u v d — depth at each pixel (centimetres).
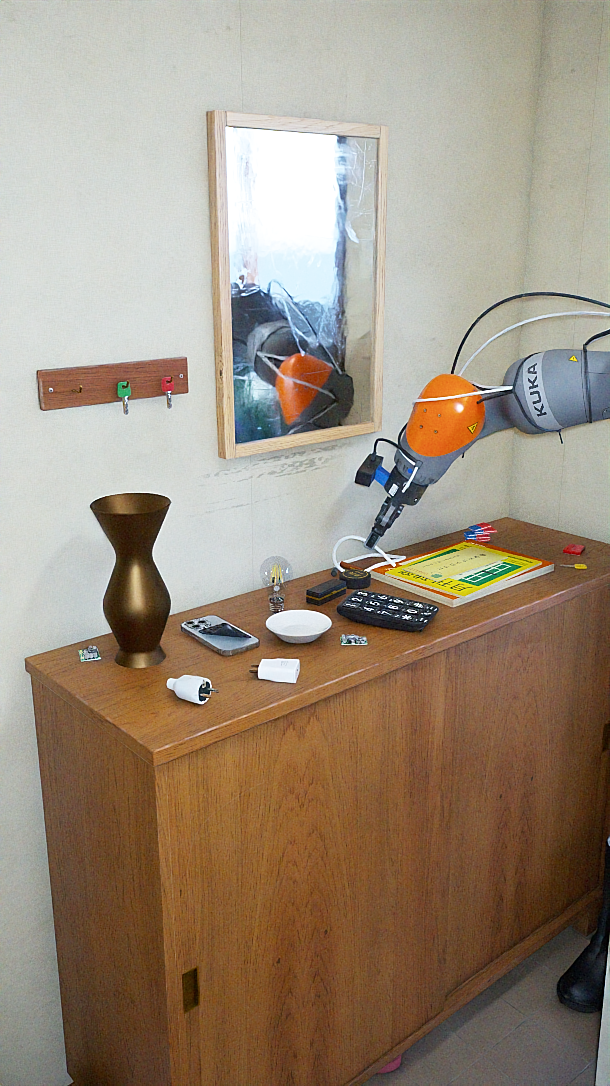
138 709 136.9
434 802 172.9
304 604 175.4
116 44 142.1
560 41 197.3
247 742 139.0
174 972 139.4
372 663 151.1
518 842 199.4
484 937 199.2
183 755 130.9
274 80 160.9
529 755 194.5
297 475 184.5
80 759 146.7
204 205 157.6
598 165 196.1
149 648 150.5
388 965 175.2
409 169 185.0
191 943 141.1
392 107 178.7
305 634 160.1
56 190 141.1
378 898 168.5
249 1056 155.5
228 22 153.0
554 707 196.5
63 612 158.0
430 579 181.2
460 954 194.5
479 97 192.7
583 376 158.1
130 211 149.4
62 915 166.1
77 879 157.5
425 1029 187.1
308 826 152.0
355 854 161.5
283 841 149.0
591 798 215.7
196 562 173.5
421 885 176.2
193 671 148.7
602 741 212.9
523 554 197.0
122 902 145.2
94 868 151.0
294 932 155.8
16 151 136.2
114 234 148.5
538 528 219.9
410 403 200.3
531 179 208.5
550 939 212.3
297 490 185.4
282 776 145.5
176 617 169.7
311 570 192.9
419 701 163.3
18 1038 172.5
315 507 189.5
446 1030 201.8
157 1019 143.6
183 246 156.8
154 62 146.5
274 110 162.2
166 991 139.3
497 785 189.3
